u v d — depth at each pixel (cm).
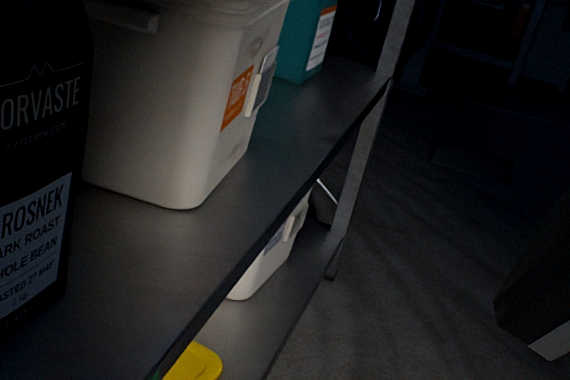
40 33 52.5
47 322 63.1
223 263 77.4
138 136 82.0
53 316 64.0
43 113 53.6
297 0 132.7
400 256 197.1
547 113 358.0
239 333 132.1
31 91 51.7
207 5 74.2
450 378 154.3
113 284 70.0
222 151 88.2
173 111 79.8
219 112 81.0
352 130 129.4
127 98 80.5
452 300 182.6
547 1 374.0
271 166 102.3
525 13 631.7
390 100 321.4
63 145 57.7
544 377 161.9
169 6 75.3
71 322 63.8
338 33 399.4
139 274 72.4
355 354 154.6
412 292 181.9
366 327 164.3
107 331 63.7
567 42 374.9
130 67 79.0
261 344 130.7
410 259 196.8
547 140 318.6
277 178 99.2
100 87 80.8
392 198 229.5
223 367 123.0
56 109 54.9
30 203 56.1
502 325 9.0
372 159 255.0
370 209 219.0
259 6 79.2
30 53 51.2
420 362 157.0
